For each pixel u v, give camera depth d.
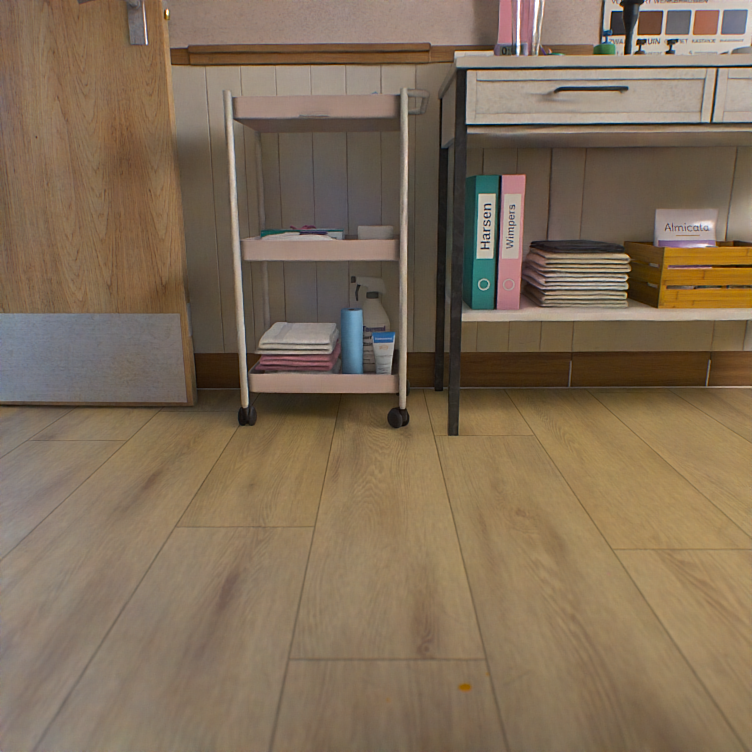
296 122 1.555
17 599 0.953
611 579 0.994
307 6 1.758
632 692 0.765
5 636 0.872
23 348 1.811
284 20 1.767
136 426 1.695
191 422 1.724
